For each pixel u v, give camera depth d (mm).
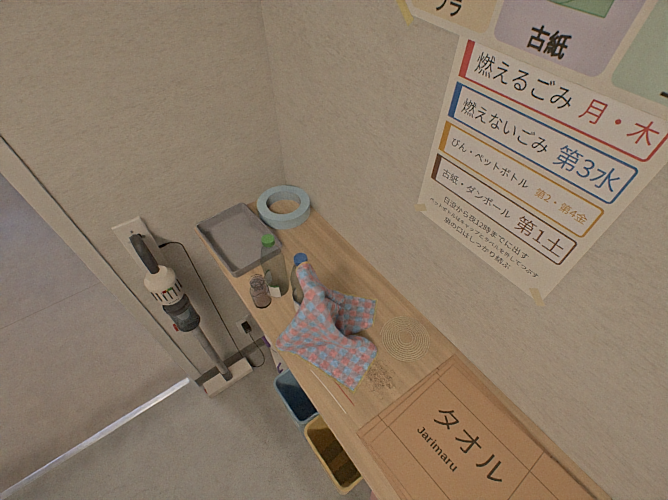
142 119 853
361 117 748
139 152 898
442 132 590
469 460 698
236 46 880
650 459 567
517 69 445
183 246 1170
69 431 1686
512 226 566
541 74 425
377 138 738
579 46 379
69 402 1770
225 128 1003
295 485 1559
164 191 1011
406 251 856
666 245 406
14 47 643
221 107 956
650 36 332
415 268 859
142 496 1527
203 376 1805
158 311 1306
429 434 727
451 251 719
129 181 930
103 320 2064
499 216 578
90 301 2145
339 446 1654
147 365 1896
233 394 1805
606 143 405
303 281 736
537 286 583
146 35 752
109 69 750
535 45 413
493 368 796
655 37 329
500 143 513
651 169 382
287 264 1035
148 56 779
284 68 909
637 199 407
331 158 934
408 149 678
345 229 1072
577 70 391
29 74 678
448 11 480
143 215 1018
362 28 625
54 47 676
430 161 644
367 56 648
